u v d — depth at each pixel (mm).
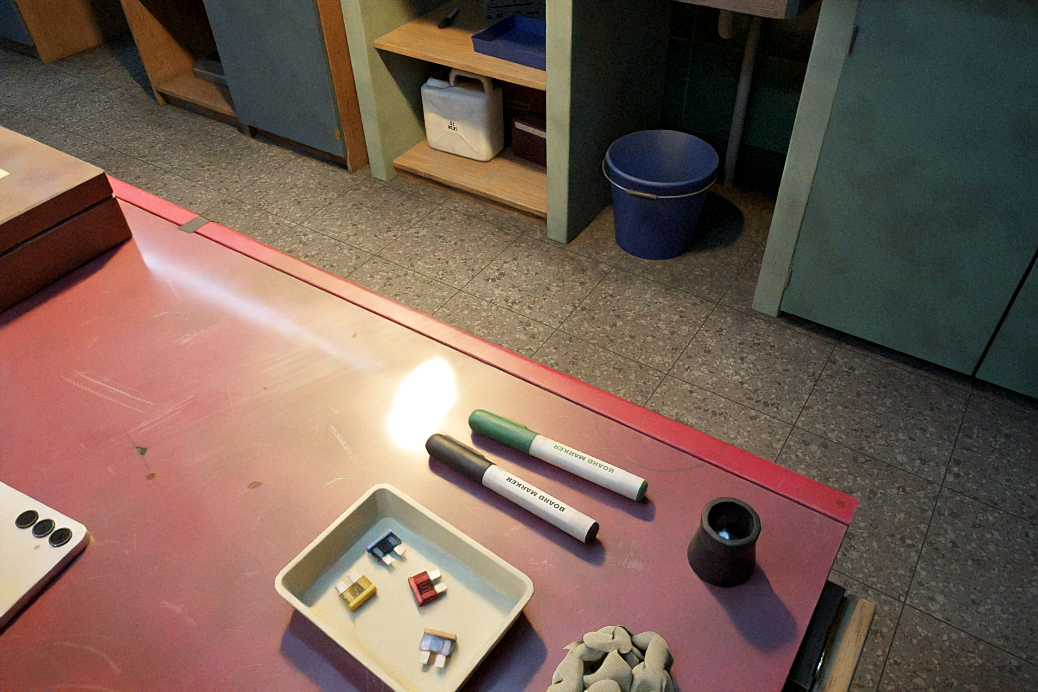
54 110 2909
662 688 403
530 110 2502
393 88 2318
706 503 509
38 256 686
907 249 1604
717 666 430
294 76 2344
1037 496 1512
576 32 1791
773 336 1873
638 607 457
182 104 2875
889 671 1270
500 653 439
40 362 629
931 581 1386
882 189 1559
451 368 610
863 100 1478
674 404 1719
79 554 495
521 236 2214
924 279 1622
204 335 648
